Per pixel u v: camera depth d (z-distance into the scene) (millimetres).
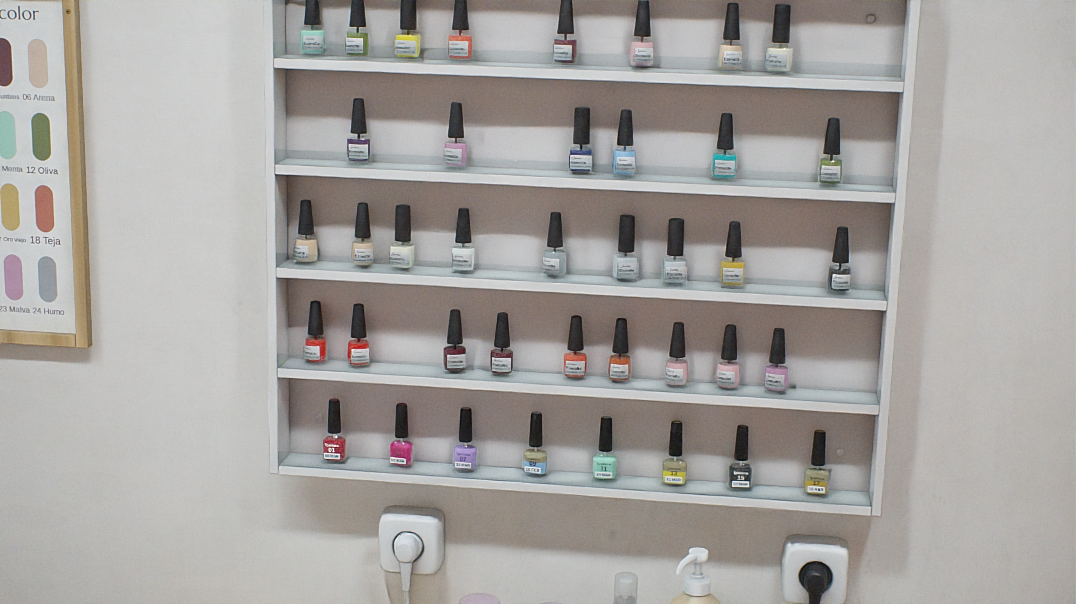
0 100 2038
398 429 2033
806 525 2030
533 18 1928
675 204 1955
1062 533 1988
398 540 2051
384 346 2044
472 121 1965
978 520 1999
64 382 2120
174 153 2031
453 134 1938
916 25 1821
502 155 1970
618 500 2055
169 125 2023
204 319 2075
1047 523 1988
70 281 2080
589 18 1919
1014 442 1971
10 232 2075
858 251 1938
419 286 2021
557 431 2039
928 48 1881
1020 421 1964
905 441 1989
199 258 2057
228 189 2032
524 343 2019
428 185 1990
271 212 1970
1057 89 1872
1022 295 1930
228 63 1995
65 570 2182
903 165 1857
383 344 2044
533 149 1963
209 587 2159
